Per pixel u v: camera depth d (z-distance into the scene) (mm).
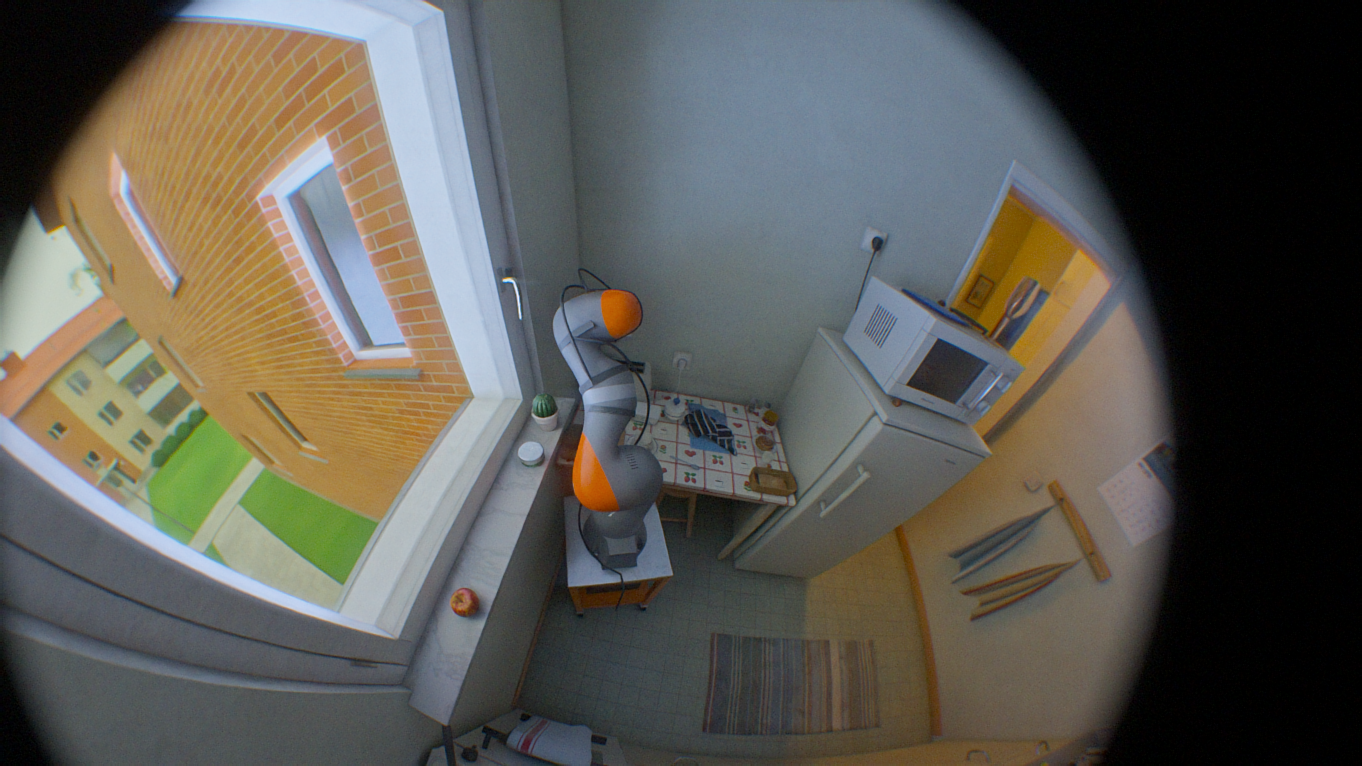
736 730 955
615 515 816
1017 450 551
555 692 1178
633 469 658
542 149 503
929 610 972
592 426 661
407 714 413
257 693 159
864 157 369
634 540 850
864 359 638
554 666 1261
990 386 330
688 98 443
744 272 843
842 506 812
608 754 719
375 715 332
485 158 380
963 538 852
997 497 661
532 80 347
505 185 446
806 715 918
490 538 644
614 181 722
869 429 581
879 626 1091
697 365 1230
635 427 1228
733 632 1272
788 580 1394
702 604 1391
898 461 583
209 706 106
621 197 763
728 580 1455
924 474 567
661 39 312
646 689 1154
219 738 103
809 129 388
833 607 1238
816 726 867
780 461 1053
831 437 768
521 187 485
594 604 1271
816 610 1252
